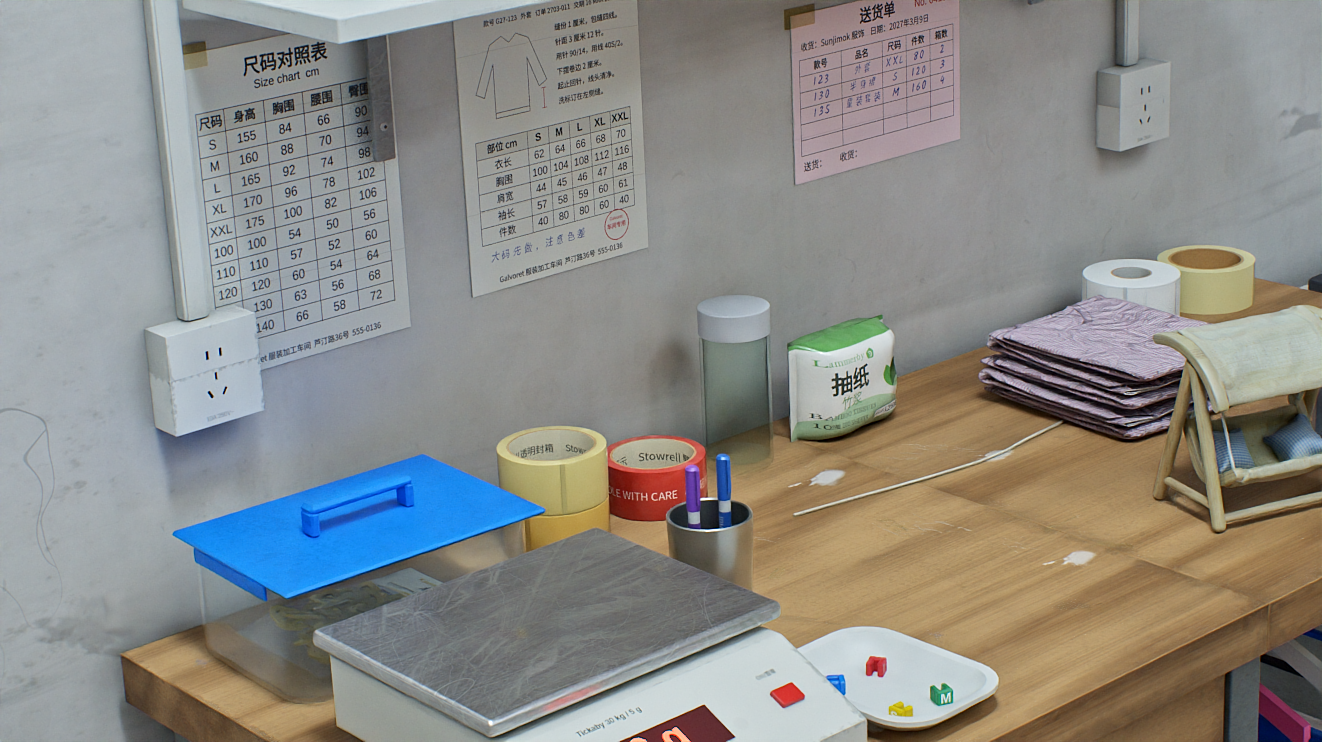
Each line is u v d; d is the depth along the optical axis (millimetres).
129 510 2166
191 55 2108
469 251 2343
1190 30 2964
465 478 2220
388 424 2326
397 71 2248
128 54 2072
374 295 2283
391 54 2240
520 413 2426
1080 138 2877
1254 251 3140
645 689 1879
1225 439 2332
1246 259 2909
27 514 2103
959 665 2031
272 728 2024
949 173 2747
